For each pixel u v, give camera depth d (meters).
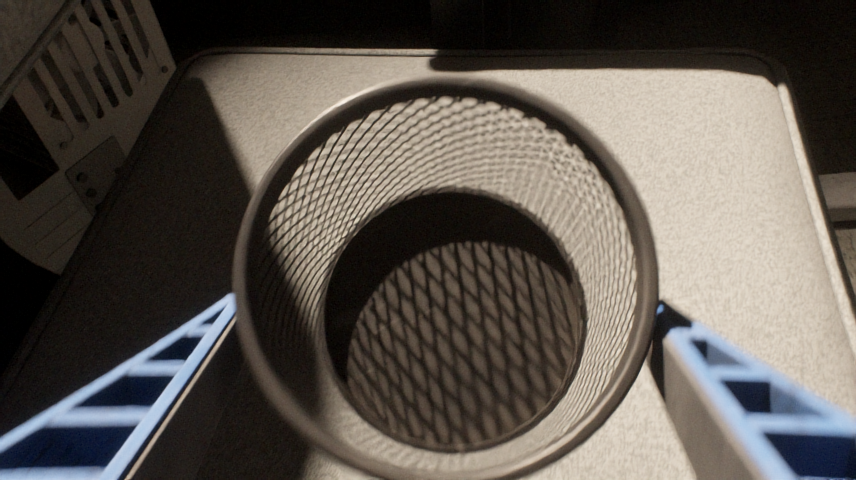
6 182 1.187
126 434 0.117
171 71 0.775
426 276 0.245
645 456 0.339
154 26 0.739
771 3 1.344
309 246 0.435
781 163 0.462
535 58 0.550
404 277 0.245
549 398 0.235
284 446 0.358
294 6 1.365
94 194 0.740
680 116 0.488
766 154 0.466
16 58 0.410
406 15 1.380
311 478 0.347
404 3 1.362
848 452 0.115
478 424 0.234
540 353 0.238
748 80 0.513
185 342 0.147
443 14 0.607
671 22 1.336
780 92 0.515
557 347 0.238
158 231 0.460
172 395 0.123
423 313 0.242
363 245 0.248
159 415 0.117
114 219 0.475
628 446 0.343
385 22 1.390
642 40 1.311
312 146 0.160
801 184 0.460
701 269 0.411
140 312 0.423
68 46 0.675
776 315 0.389
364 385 0.239
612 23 1.071
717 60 0.529
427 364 0.239
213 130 0.517
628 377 0.143
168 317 0.419
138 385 0.133
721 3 1.358
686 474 0.334
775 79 0.526
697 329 0.147
